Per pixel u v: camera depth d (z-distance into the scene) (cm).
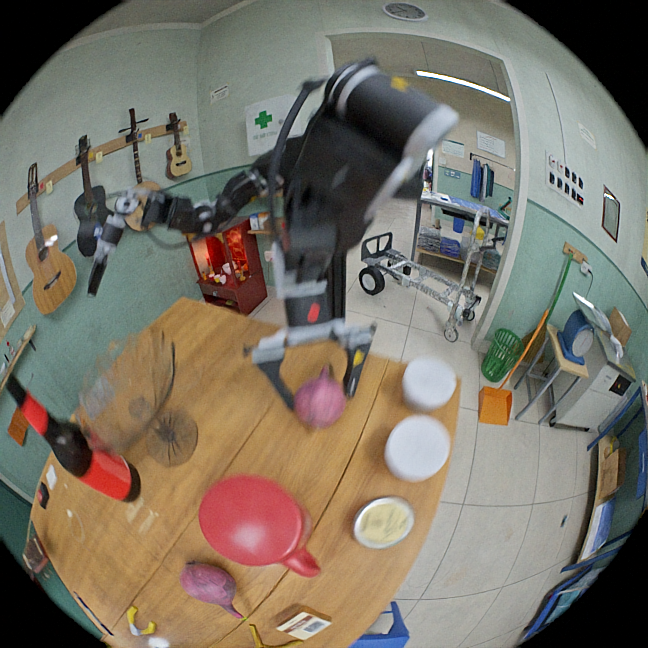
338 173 14.9
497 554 39.2
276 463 29.5
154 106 73.7
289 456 30.3
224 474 27.9
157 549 15.5
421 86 196.4
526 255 90.9
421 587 42.0
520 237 87.5
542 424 90.7
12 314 32.6
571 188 40.9
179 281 172.5
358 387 38.6
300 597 13.2
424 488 24.4
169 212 40.2
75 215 63.2
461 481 84.7
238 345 47.7
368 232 330.1
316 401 29.6
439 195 219.9
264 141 108.5
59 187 44.2
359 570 16.4
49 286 57.8
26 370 46.7
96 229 28.4
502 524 54.3
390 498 21.9
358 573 16.0
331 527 22.0
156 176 115.3
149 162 103.4
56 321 74.1
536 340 108.5
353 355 31.3
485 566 36.5
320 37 46.4
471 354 147.5
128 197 30.8
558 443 73.4
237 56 65.2
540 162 48.9
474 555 46.8
